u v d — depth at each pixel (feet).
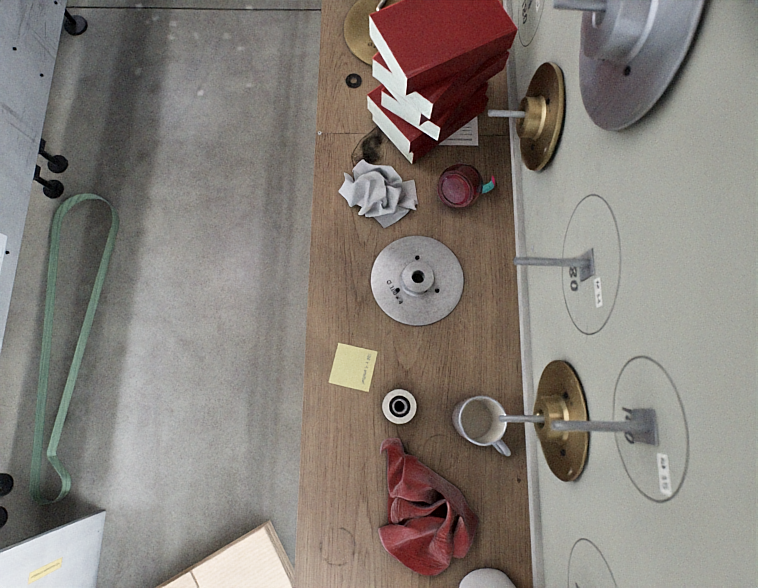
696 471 1.338
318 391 3.062
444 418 3.023
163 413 6.051
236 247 6.536
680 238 1.424
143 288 6.411
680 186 1.427
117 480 5.875
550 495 2.451
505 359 3.105
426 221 3.316
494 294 3.200
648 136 1.602
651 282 1.571
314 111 6.995
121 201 6.689
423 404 3.043
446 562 2.752
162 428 6.010
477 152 3.431
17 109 5.843
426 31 2.621
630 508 1.681
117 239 6.565
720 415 1.247
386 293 3.190
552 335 2.455
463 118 3.351
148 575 5.641
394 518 2.794
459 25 2.629
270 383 6.131
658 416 1.522
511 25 2.628
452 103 3.012
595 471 1.953
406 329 3.149
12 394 6.106
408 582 2.817
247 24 7.328
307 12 7.374
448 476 2.947
